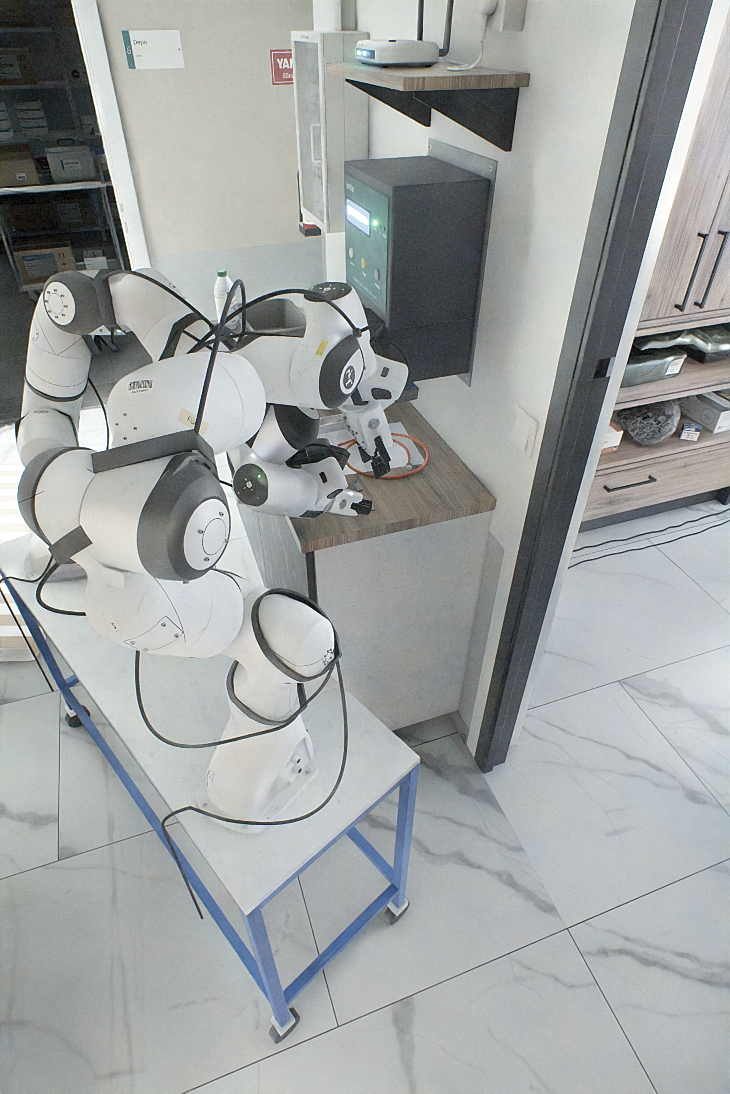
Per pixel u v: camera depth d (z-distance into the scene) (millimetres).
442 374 1386
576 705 2068
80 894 1626
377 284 1274
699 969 1495
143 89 2782
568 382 1081
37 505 595
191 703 1197
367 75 1064
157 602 629
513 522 1371
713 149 1796
